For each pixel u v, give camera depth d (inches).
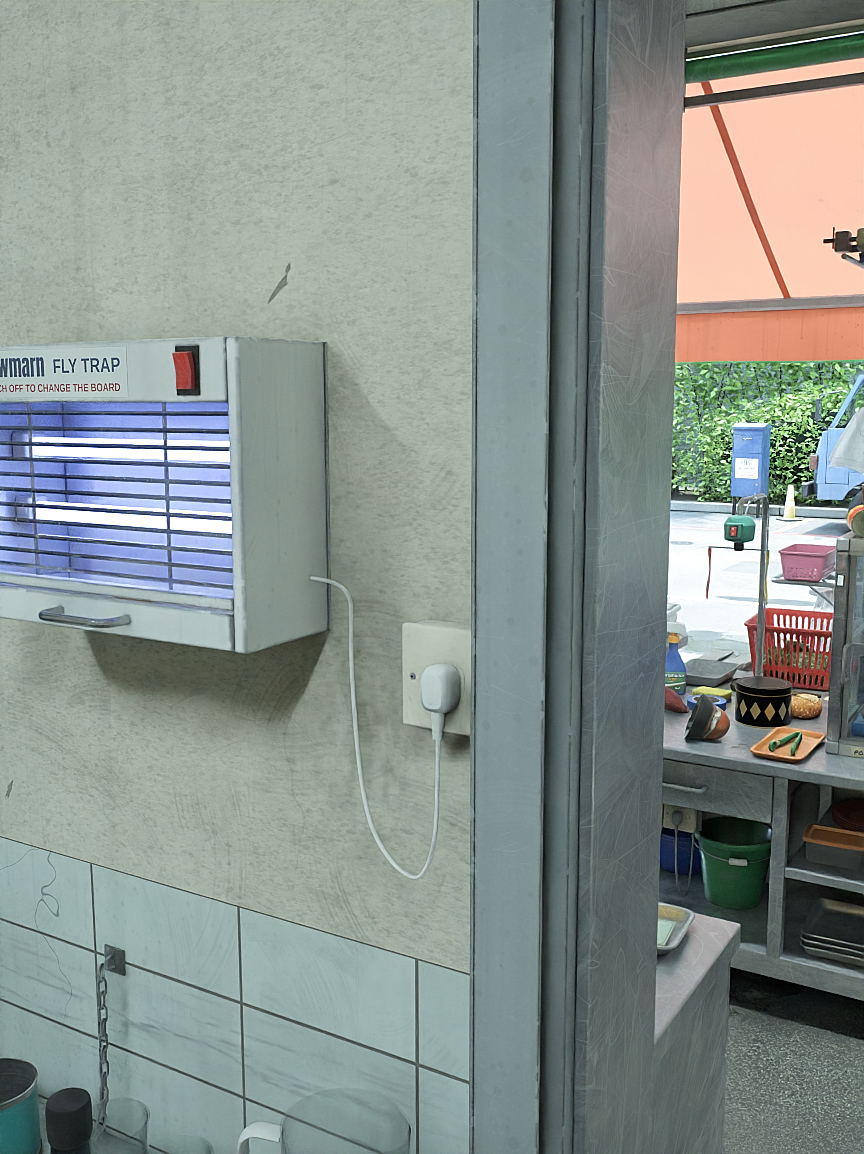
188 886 44.10
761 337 255.38
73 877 47.59
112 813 45.81
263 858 41.86
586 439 33.08
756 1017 115.70
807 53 178.52
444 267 34.75
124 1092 47.71
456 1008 38.21
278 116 37.18
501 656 32.30
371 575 37.67
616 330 33.04
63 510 41.36
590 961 35.19
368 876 39.42
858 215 216.91
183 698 42.90
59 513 41.47
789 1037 112.06
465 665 34.62
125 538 43.15
